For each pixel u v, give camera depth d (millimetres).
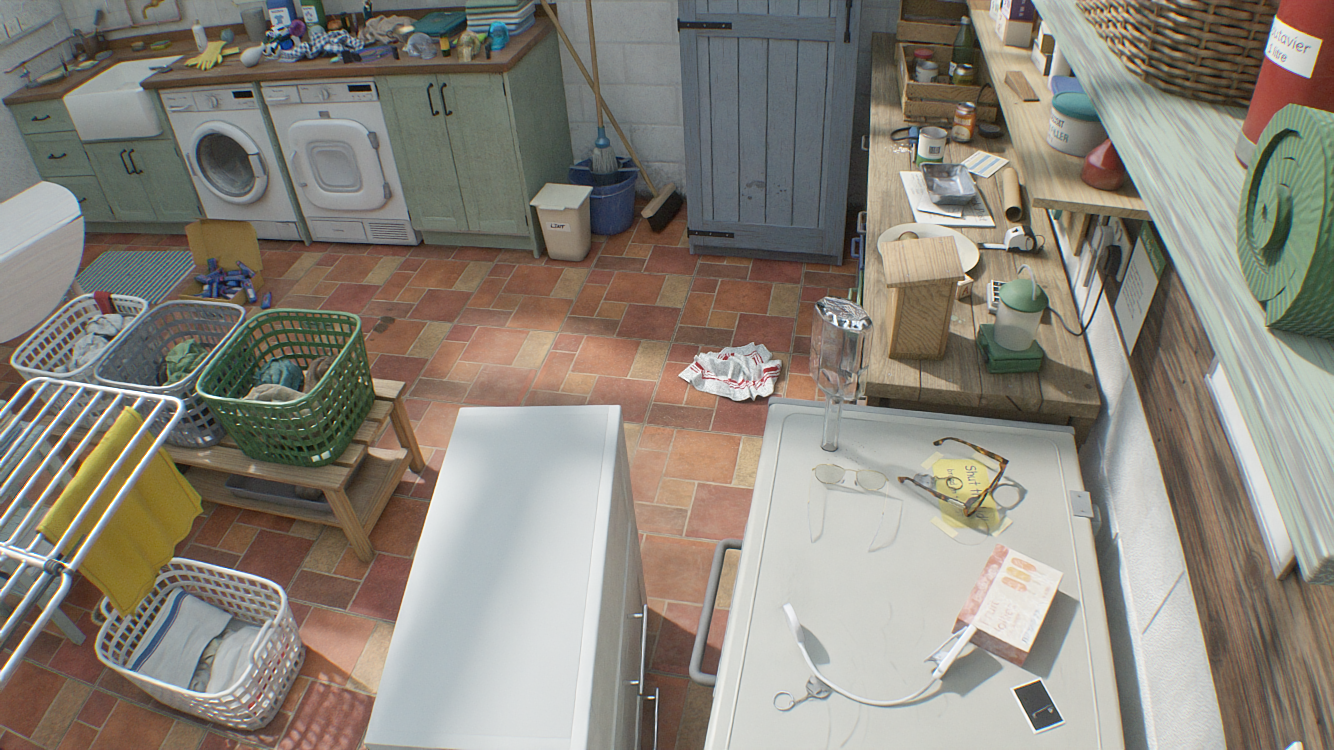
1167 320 1252
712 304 3267
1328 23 459
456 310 3308
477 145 3259
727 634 1208
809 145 3088
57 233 2662
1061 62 1555
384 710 1197
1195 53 638
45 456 1966
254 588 2044
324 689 2028
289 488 2444
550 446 1628
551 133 3555
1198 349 1122
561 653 1274
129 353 2290
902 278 1482
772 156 3151
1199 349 1118
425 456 2682
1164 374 1249
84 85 3491
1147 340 1338
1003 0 1821
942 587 1244
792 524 1354
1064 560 1266
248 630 2098
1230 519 966
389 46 3245
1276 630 810
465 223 3527
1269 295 412
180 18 3648
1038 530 1316
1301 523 322
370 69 3069
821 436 1507
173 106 3386
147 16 3697
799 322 3156
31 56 3600
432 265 3581
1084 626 1169
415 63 3036
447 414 2835
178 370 2157
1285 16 489
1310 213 367
